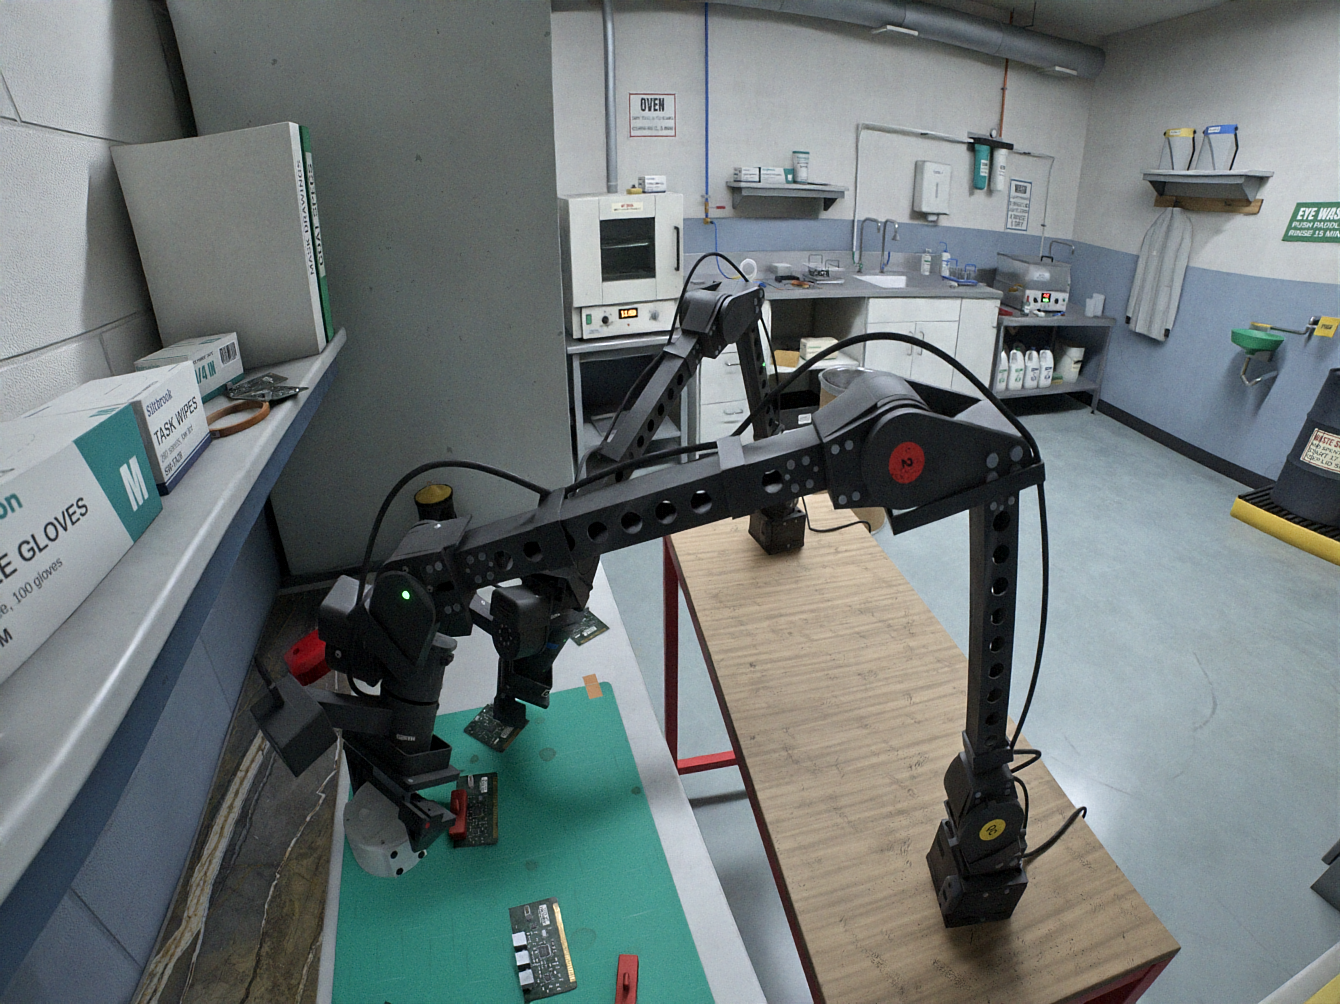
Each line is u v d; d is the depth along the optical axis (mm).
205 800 750
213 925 593
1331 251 2943
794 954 1411
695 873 702
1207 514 3186
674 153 3568
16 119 527
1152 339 4080
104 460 367
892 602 1145
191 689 770
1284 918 1312
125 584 351
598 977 593
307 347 827
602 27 3144
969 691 547
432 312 1119
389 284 1072
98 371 622
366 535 1249
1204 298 3626
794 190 3646
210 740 801
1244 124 3237
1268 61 3087
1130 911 596
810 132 3735
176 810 672
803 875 700
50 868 235
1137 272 4036
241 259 746
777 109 3618
